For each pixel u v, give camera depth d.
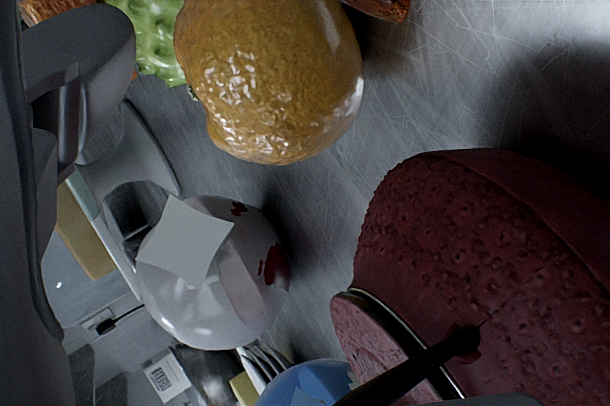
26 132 0.056
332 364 0.520
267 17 0.242
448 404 0.074
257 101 0.245
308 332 0.689
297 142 0.258
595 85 0.178
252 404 1.123
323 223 0.448
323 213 0.436
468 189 0.187
